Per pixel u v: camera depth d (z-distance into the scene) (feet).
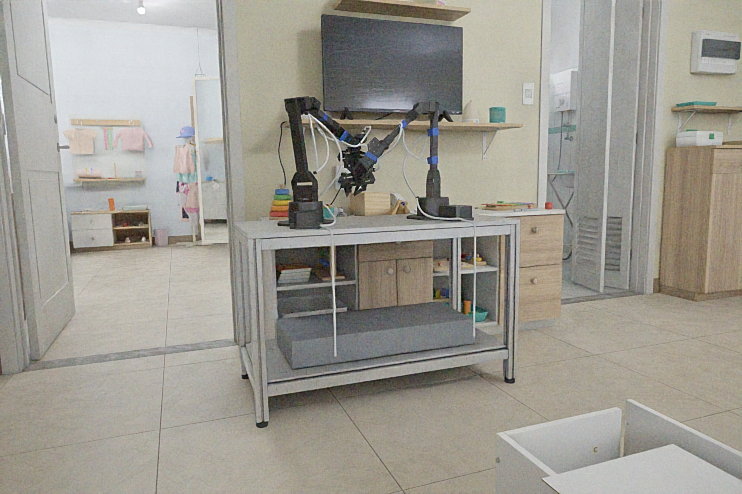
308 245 5.514
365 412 5.900
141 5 16.952
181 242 20.918
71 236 20.091
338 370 5.867
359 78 8.069
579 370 7.035
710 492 2.792
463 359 6.345
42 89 9.012
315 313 7.501
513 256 6.408
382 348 6.260
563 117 17.072
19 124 7.497
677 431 3.558
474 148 9.419
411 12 8.444
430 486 4.481
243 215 8.097
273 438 5.350
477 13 9.123
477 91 9.304
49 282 8.619
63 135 19.601
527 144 9.802
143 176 20.609
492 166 9.594
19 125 7.494
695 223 10.471
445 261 8.795
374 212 7.968
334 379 5.798
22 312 7.419
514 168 9.765
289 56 8.093
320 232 5.536
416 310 7.104
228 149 7.941
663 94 10.766
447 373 7.011
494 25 9.266
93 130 19.625
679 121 11.046
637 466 3.049
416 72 8.385
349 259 7.785
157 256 18.019
